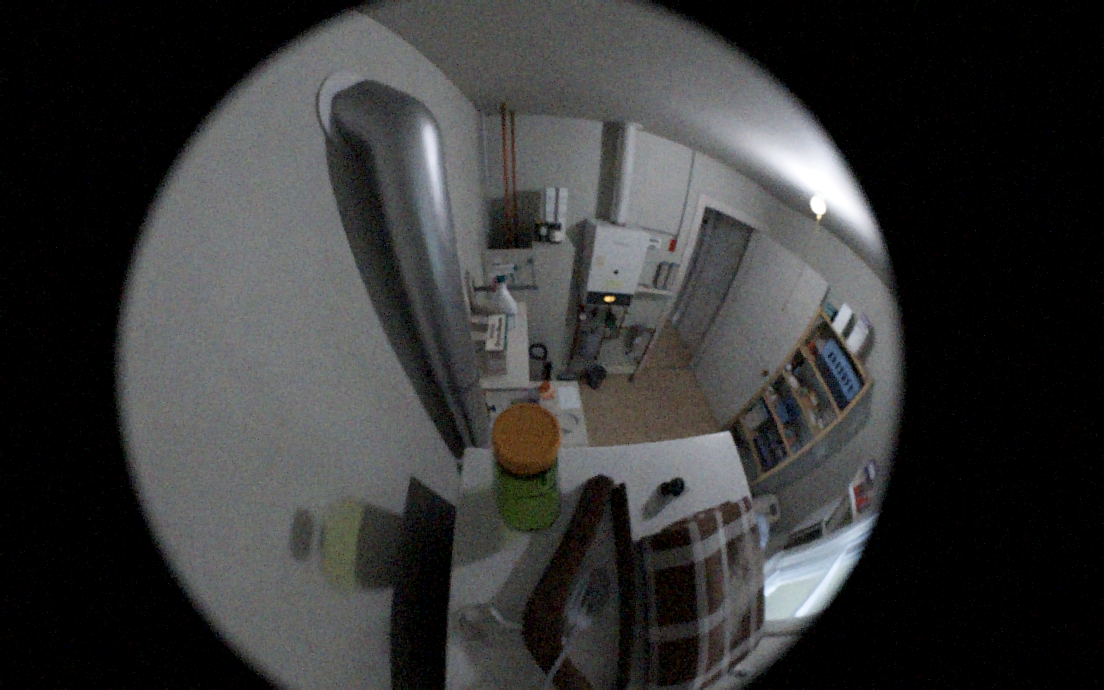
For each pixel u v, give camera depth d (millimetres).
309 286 178
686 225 1343
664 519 284
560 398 1410
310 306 184
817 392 805
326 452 204
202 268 54
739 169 739
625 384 2573
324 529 172
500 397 1435
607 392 2511
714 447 352
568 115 861
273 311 137
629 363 2569
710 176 974
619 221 1292
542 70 323
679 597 154
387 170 183
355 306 263
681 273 1655
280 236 126
